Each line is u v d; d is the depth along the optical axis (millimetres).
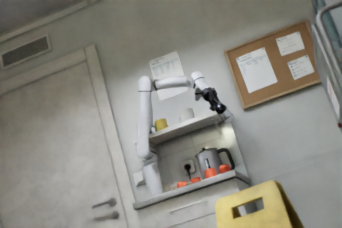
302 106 3364
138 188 3570
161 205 3015
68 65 3913
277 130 3379
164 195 3001
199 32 3677
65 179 3738
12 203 3822
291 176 3294
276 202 1516
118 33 3862
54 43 4004
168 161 3536
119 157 3636
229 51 3564
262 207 3307
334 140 3264
